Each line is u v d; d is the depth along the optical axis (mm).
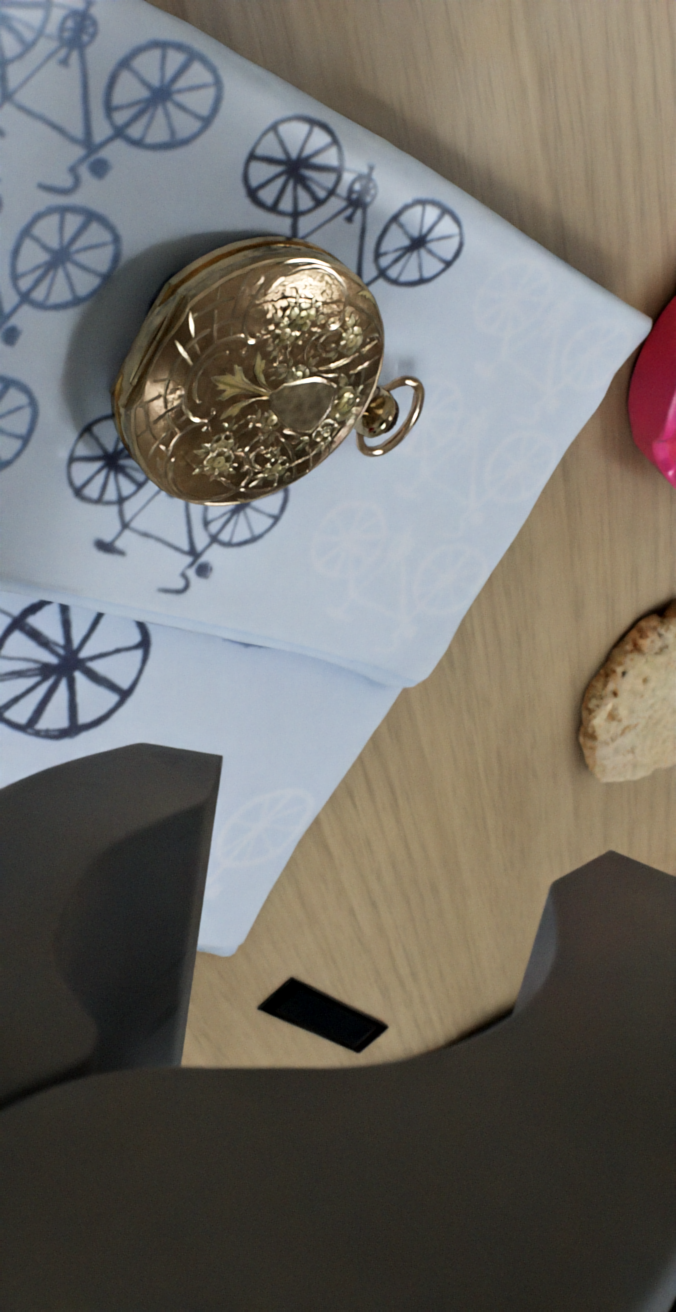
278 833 322
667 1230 86
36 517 218
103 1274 76
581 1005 114
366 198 212
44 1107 90
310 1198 86
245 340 204
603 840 451
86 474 221
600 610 360
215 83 185
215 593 253
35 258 191
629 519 341
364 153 207
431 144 233
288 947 377
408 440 258
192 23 193
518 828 410
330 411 225
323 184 206
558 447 281
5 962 106
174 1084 96
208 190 197
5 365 198
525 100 238
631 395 306
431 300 236
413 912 405
